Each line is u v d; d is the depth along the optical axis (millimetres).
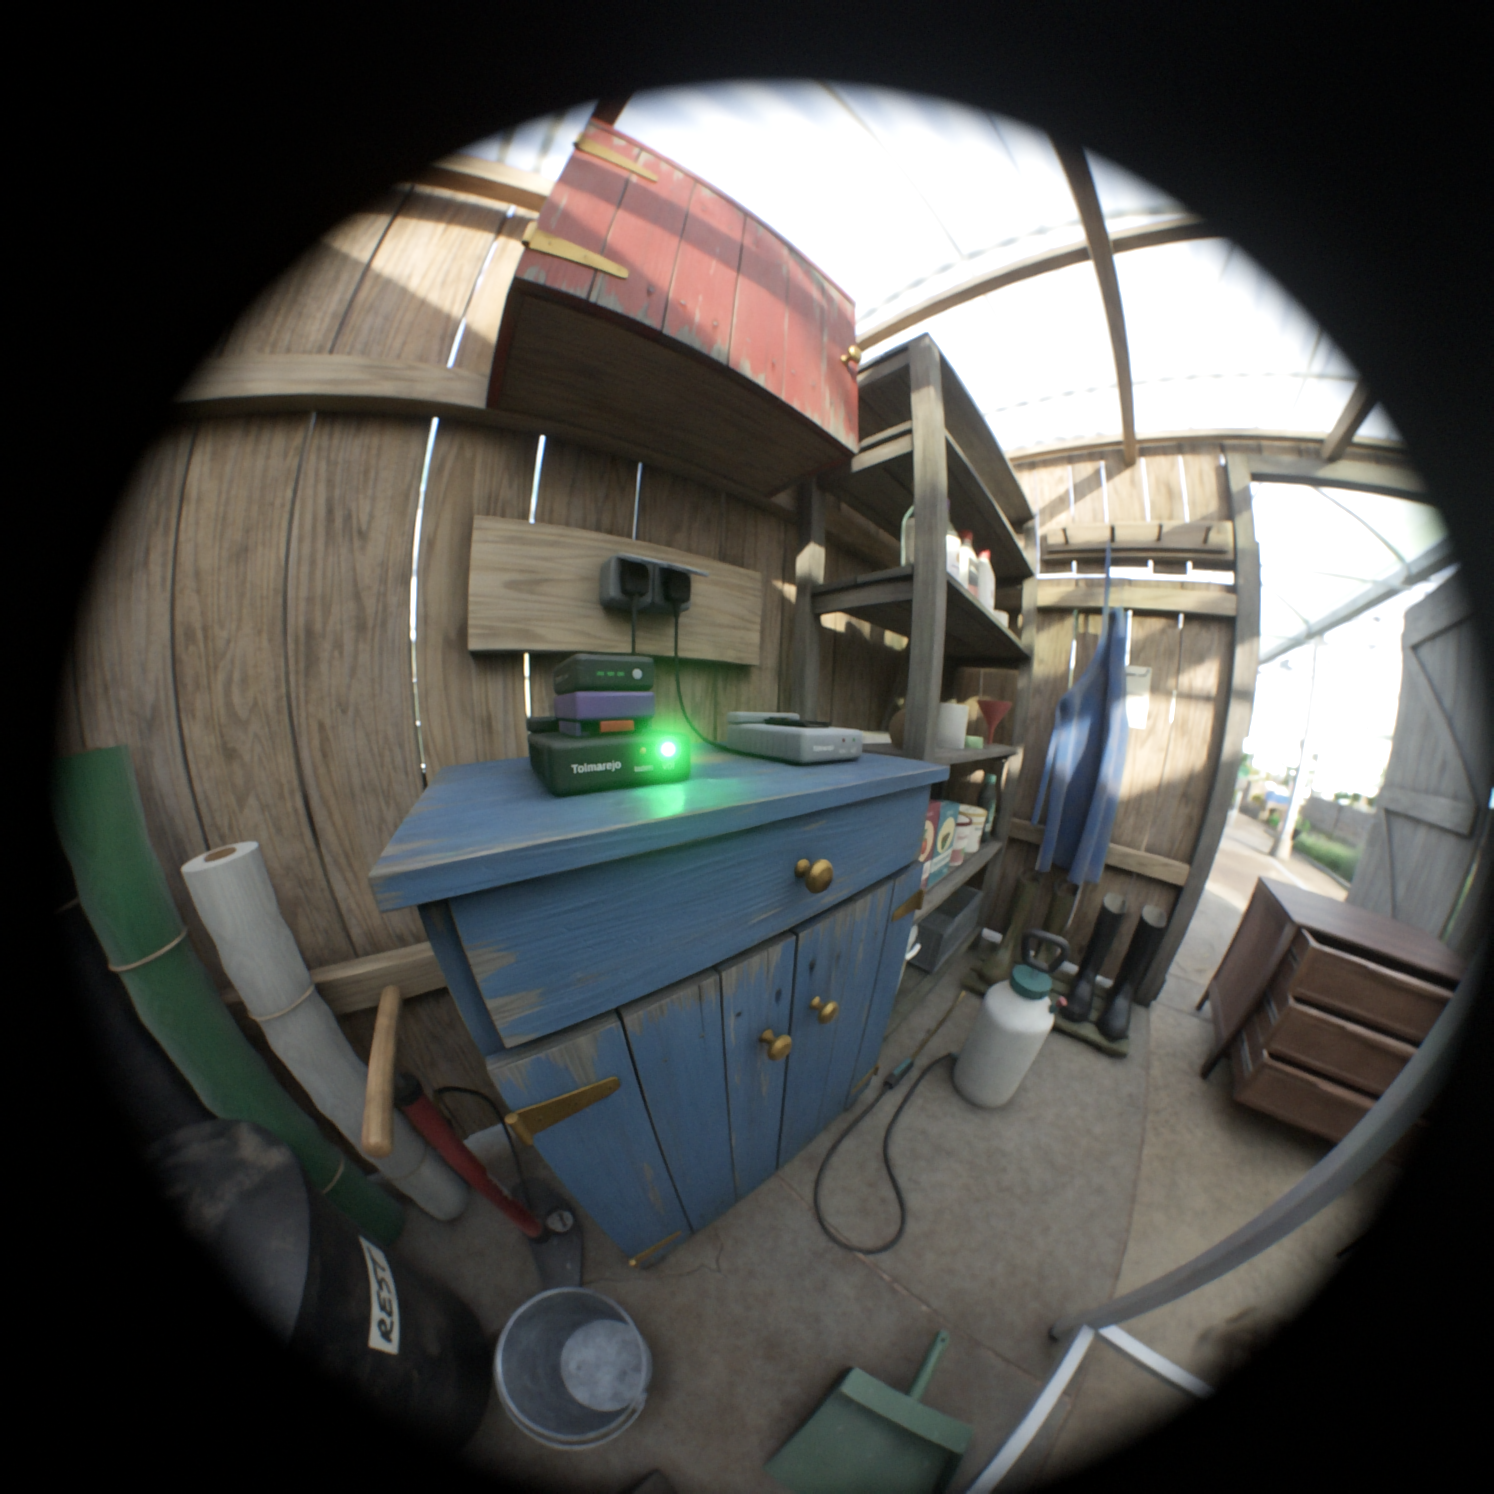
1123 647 838
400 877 132
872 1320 315
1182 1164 416
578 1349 228
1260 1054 415
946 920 1404
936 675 576
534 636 459
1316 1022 316
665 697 678
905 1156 634
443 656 409
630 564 455
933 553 510
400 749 395
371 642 332
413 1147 353
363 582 300
